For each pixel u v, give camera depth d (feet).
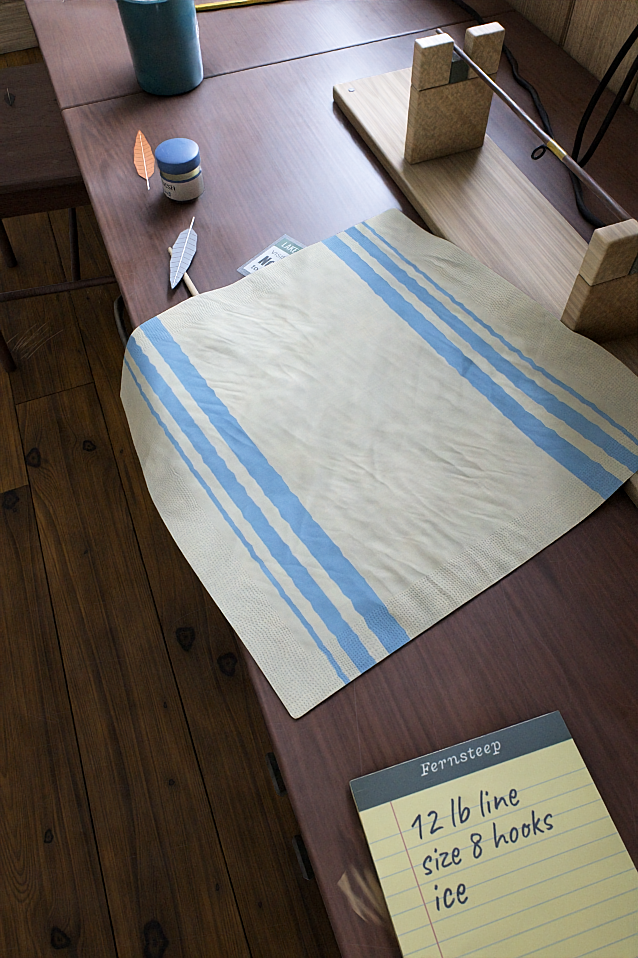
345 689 1.334
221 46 2.695
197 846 3.405
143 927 3.228
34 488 4.565
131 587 4.165
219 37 2.734
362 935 1.119
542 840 1.164
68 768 3.614
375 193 2.172
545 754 1.238
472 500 1.553
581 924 1.099
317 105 2.453
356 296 1.910
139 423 1.783
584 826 1.174
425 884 1.133
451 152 2.178
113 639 3.990
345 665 1.356
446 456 1.620
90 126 2.410
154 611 4.078
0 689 3.846
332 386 1.742
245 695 3.801
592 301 1.566
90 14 2.862
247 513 1.542
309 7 2.856
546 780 1.215
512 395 1.713
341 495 1.559
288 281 1.943
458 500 1.554
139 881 3.329
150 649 3.953
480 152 2.190
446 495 1.560
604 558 1.473
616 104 2.003
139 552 4.292
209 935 3.205
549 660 1.356
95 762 3.628
